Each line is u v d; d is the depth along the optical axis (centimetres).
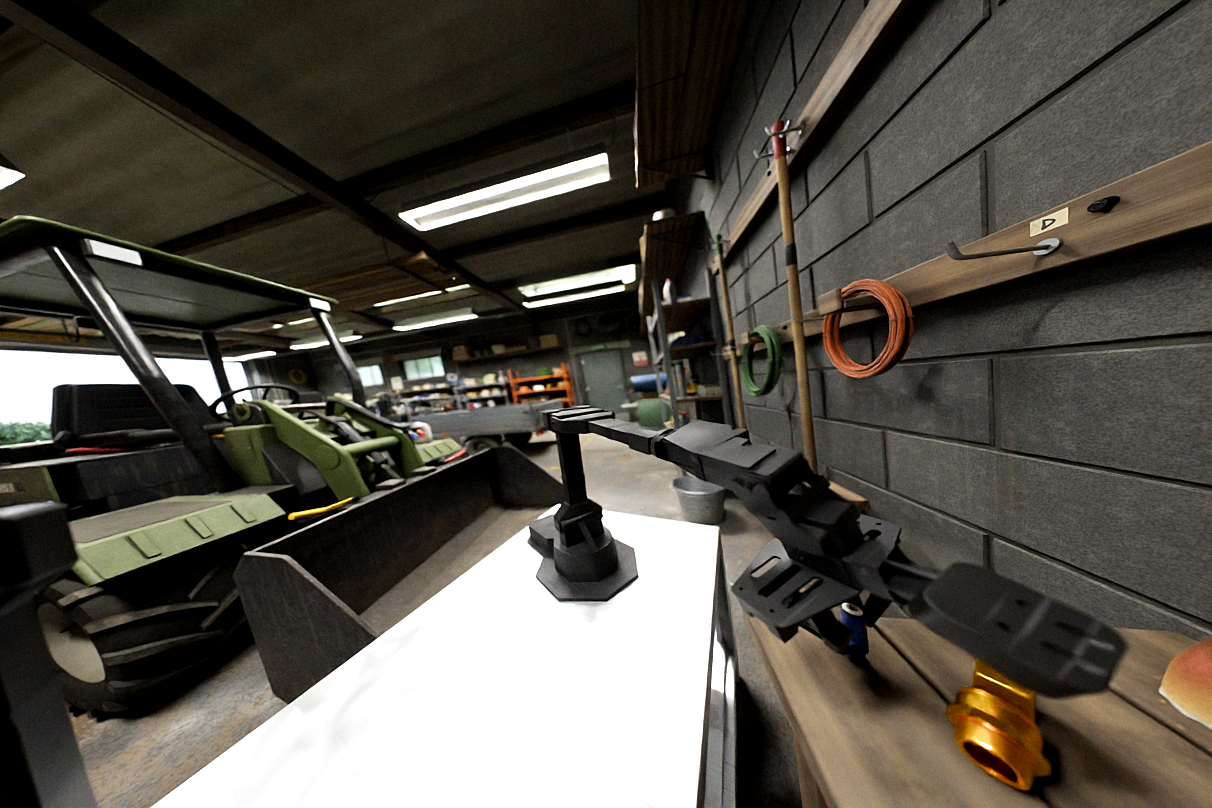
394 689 35.9
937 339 48.9
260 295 148.0
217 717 73.2
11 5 94.1
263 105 154.6
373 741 30.4
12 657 12.7
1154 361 28.9
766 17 79.6
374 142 183.8
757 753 55.4
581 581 51.3
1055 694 11.3
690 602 44.8
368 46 134.4
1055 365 35.7
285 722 33.3
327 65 140.1
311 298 160.1
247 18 122.4
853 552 17.9
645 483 211.7
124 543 72.0
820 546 17.4
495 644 40.9
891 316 46.8
